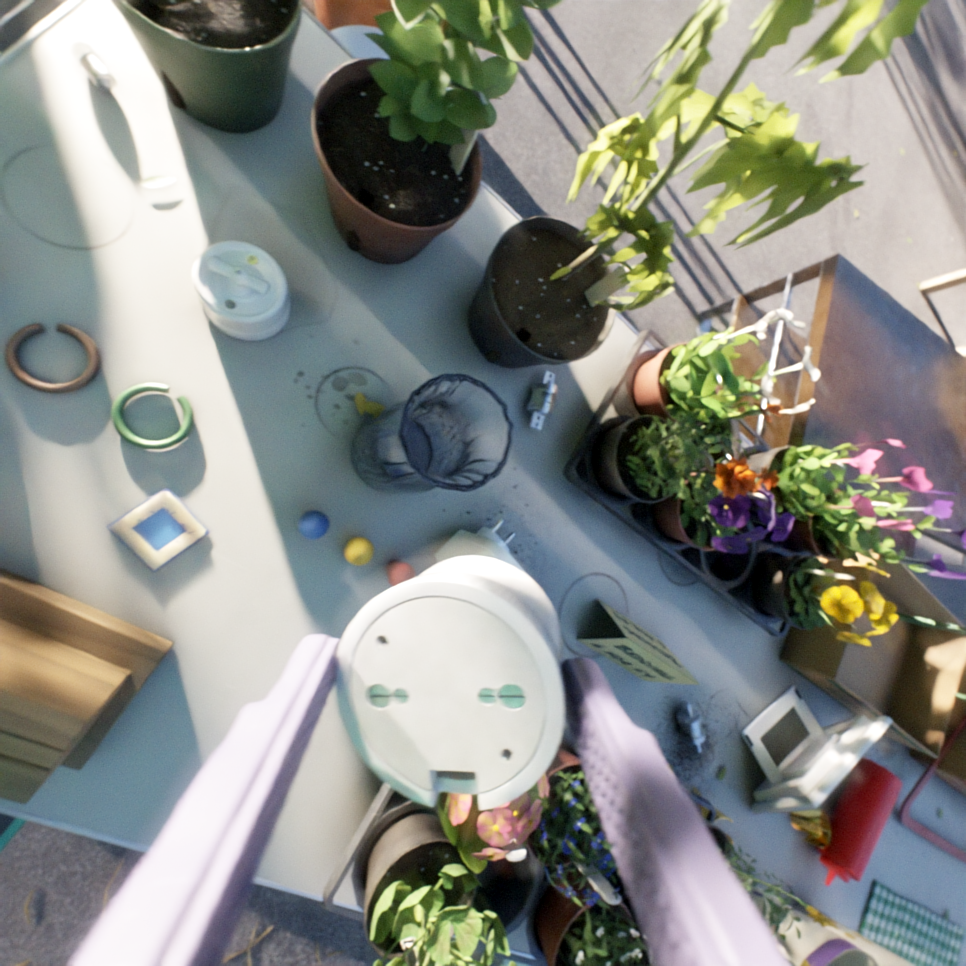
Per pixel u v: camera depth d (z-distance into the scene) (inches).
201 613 14.59
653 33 59.48
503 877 18.13
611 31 56.69
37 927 33.32
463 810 12.76
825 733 25.33
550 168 52.63
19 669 10.73
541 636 4.94
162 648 13.51
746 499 16.40
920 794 31.05
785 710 25.19
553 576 19.85
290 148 15.98
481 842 13.95
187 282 14.65
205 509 14.70
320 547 16.07
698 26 7.76
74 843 34.27
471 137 13.05
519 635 4.92
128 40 14.17
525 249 15.61
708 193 62.86
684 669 19.92
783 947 18.56
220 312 13.54
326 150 13.07
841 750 22.06
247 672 15.07
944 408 53.14
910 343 50.51
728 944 2.79
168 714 14.18
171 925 2.48
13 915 32.82
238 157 15.32
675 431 14.57
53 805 13.04
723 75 64.61
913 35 85.64
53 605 12.52
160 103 14.47
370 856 14.85
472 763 5.12
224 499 14.92
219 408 14.93
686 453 14.73
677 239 60.34
